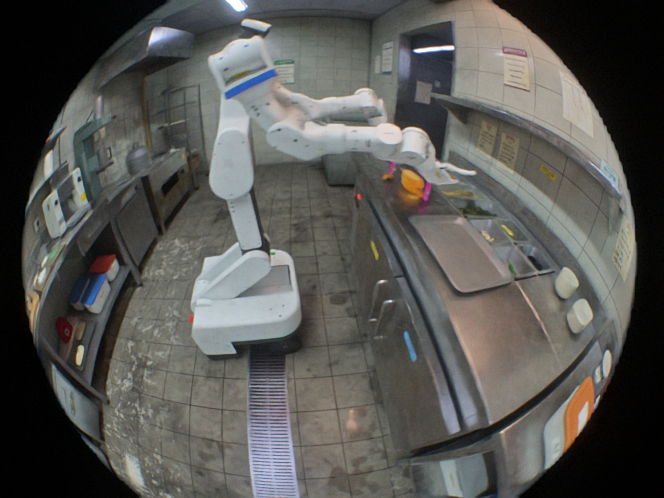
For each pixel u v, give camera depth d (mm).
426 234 752
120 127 1565
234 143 670
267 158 3548
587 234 479
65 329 749
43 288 402
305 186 2962
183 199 2764
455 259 662
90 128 818
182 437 808
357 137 606
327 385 1174
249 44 363
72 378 691
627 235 187
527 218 846
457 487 445
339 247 2058
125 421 729
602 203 353
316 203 2626
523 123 519
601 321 350
